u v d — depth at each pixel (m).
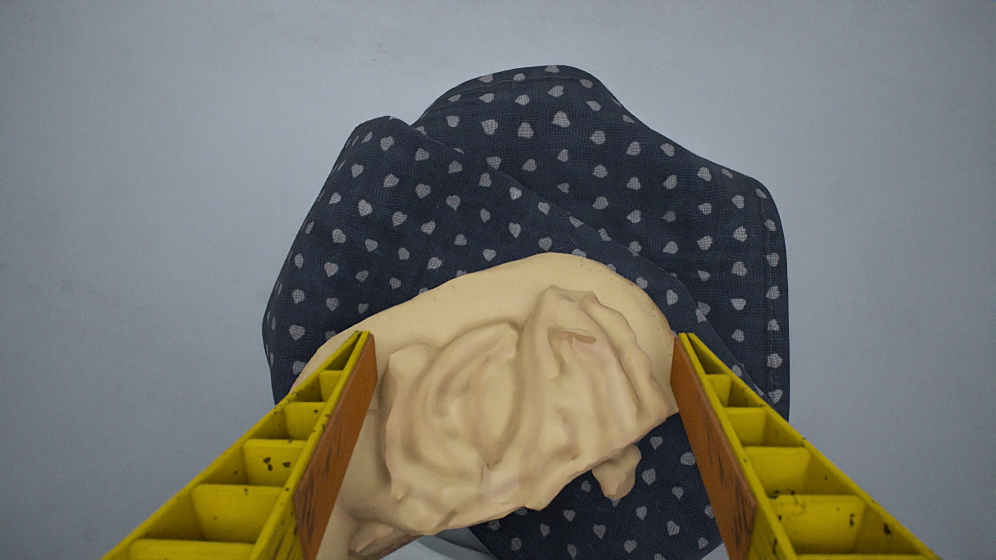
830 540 0.117
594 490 0.281
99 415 0.376
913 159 0.370
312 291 0.282
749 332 0.283
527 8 0.367
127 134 0.369
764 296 0.282
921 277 0.373
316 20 0.367
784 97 0.369
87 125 0.369
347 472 0.173
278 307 0.285
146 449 0.376
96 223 0.371
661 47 0.368
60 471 0.377
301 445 0.131
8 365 0.374
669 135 0.370
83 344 0.374
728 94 0.369
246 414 0.376
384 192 0.278
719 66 0.368
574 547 0.285
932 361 0.375
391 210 0.281
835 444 0.377
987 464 0.378
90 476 0.377
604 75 0.368
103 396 0.375
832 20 0.367
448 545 0.300
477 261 0.292
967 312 0.374
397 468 0.163
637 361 0.173
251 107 0.369
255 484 0.135
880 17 0.367
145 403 0.375
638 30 0.367
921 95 0.369
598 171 0.283
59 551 0.379
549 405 0.163
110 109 0.369
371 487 0.168
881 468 0.378
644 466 0.288
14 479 0.377
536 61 0.368
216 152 0.370
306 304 0.282
